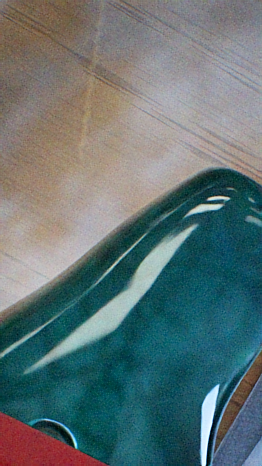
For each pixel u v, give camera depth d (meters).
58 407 0.080
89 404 0.081
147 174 0.202
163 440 0.083
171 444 0.083
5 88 0.195
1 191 0.201
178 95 0.197
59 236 0.205
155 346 0.082
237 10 0.193
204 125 0.200
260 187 0.087
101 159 0.201
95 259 0.084
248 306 0.085
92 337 0.082
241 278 0.085
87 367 0.081
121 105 0.197
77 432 0.080
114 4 0.191
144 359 0.082
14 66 0.193
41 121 0.197
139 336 0.082
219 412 0.087
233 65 0.196
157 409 0.082
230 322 0.085
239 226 0.085
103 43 0.193
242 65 0.196
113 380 0.081
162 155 0.201
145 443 0.082
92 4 0.190
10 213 0.203
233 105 0.199
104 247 0.085
